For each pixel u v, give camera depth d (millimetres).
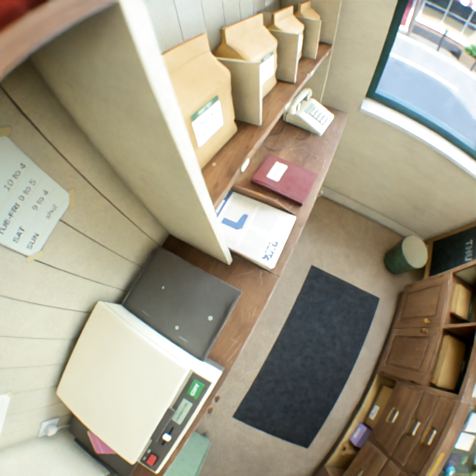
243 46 352
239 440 1185
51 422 421
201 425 1241
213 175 426
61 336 441
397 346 1124
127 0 79
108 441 368
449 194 1012
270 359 1392
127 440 373
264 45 381
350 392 1249
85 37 110
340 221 1726
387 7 421
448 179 939
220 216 782
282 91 524
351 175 1442
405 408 728
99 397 416
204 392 441
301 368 1350
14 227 255
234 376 1369
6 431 245
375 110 922
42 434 376
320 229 1713
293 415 1229
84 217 408
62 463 334
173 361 450
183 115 298
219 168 431
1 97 145
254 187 833
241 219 772
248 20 332
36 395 366
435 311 920
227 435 1204
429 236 1433
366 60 702
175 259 671
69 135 291
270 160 851
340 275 1568
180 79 281
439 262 1235
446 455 354
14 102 169
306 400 1262
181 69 280
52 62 150
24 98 179
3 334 265
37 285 338
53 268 370
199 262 741
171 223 605
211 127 368
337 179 1561
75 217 385
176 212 475
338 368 1322
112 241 525
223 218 778
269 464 1090
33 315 341
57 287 395
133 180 422
